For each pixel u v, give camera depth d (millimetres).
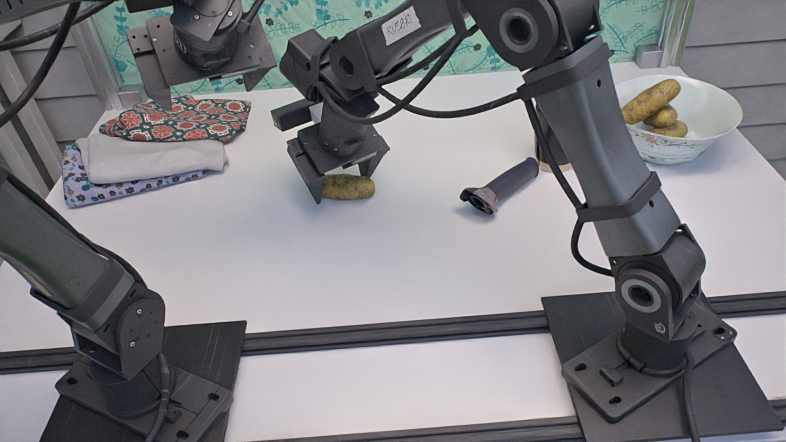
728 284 733
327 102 690
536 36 474
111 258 509
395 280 772
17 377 687
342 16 1124
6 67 1185
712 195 868
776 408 583
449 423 610
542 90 509
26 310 769
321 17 1123
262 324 728
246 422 625
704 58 1373
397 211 882
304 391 650
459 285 759
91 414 612
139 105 1119
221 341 677
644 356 590
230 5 545
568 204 871
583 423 573
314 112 843
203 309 753
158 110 1128
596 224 549
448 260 795
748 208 841
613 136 521
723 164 925
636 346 592
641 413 577
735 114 894
